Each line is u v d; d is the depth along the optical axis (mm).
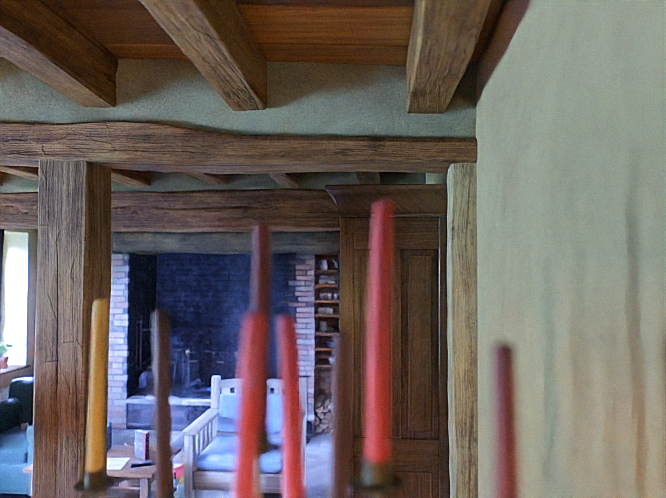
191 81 1771
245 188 3789
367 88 1711
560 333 888
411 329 2166
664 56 561
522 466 1127
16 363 5685
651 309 588
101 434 786
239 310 6795
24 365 5644
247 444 495
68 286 1781
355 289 2196
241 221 3761
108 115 1799
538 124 1015
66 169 1792
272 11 1423
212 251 6007
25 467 4131
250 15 1451
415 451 2148
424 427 2151
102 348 788
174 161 1745
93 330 788
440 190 2121
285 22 1478
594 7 747
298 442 559
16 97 1811
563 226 874
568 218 850
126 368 6088
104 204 1895
